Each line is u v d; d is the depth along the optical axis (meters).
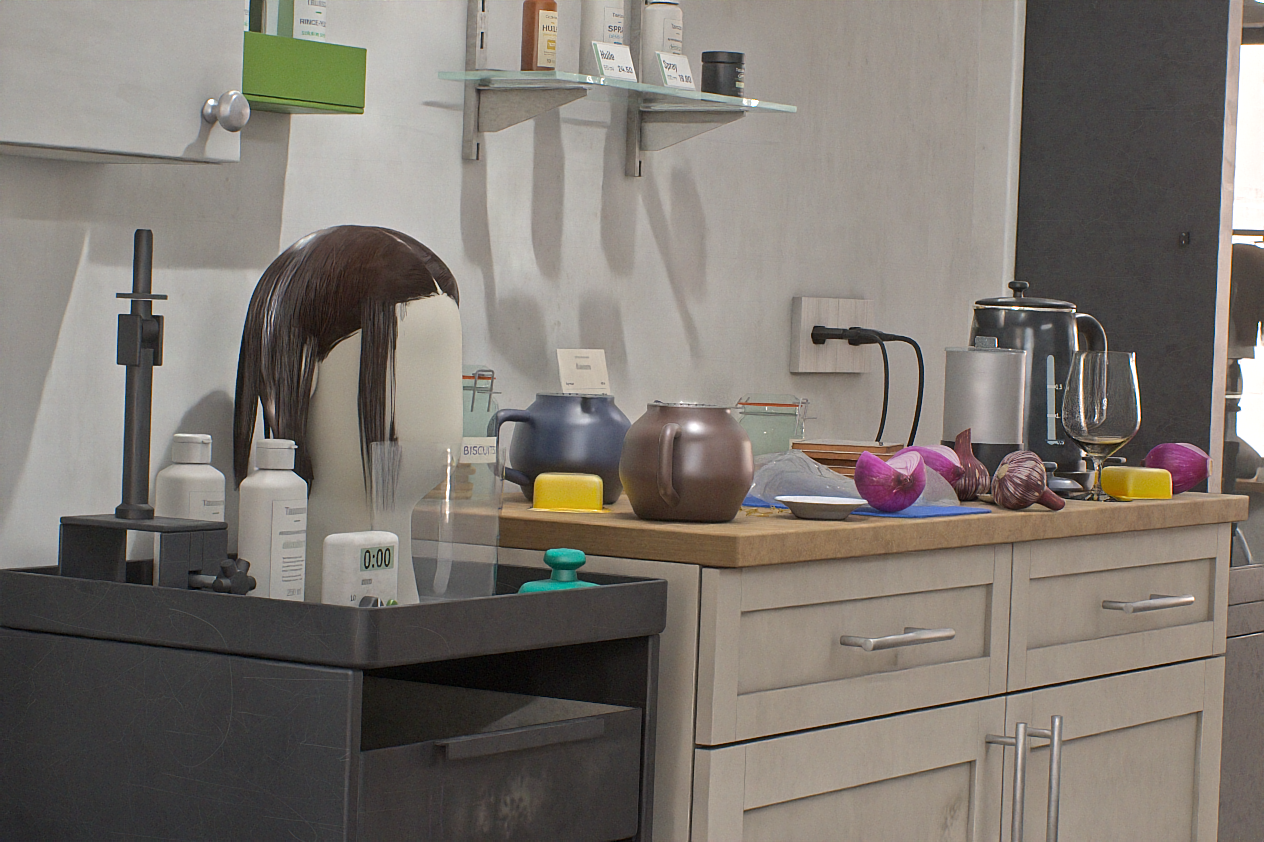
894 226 3.969
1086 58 5.652
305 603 2.450
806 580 2.952
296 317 2.760
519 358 3.299
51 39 2.480
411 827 2.503
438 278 2.786
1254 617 5.750
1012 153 5.702
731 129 3.630
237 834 2.487
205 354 2.883
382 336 2.742
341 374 2.750
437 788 2.530
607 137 3.416
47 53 2.477
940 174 4.066
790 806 2.964
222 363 2.903
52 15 2.480
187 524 2.590
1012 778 3.340
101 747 2.562
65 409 2.733
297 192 2.981
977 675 3.259
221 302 2.898
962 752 3.240
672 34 3.304
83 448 2.754
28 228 2.684
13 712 2.614
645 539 2.857
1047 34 5.692
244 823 2.484
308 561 2.802
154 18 2.578
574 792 2.696
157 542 2.731
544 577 2.854
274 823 2.468
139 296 2.607
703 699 2.829
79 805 2.576
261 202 2.938
